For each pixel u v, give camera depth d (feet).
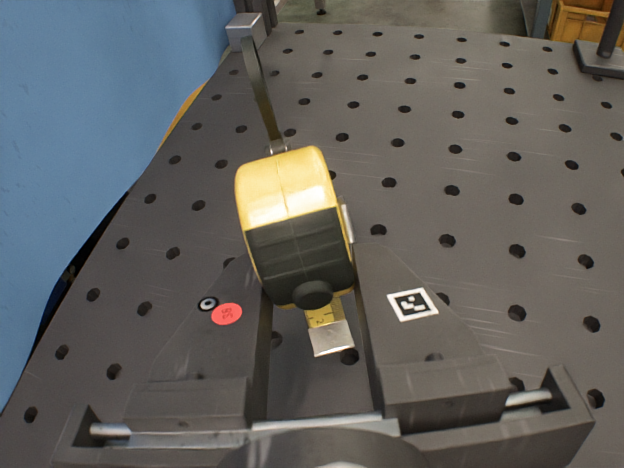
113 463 0.318
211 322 0.466
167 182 1.234
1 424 0.824
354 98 1.373
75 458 0.321
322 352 0.672
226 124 1.369
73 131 0.998
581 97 1.271
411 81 1.425
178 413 0.339
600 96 1.268
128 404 0.348
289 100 1.407
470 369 0.355
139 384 0.369
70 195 1.044
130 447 0.336
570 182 1.060
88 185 1.095
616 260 0.904
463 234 1.001
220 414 0.337
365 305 0.470
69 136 0.991
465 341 0.413
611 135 1.169
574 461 0.671
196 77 1.503
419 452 0.312
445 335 0.422
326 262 0.473
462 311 0.883
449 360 0.368
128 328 0.949
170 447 0.336
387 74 1.440
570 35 4.414
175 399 0.352
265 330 0.506
